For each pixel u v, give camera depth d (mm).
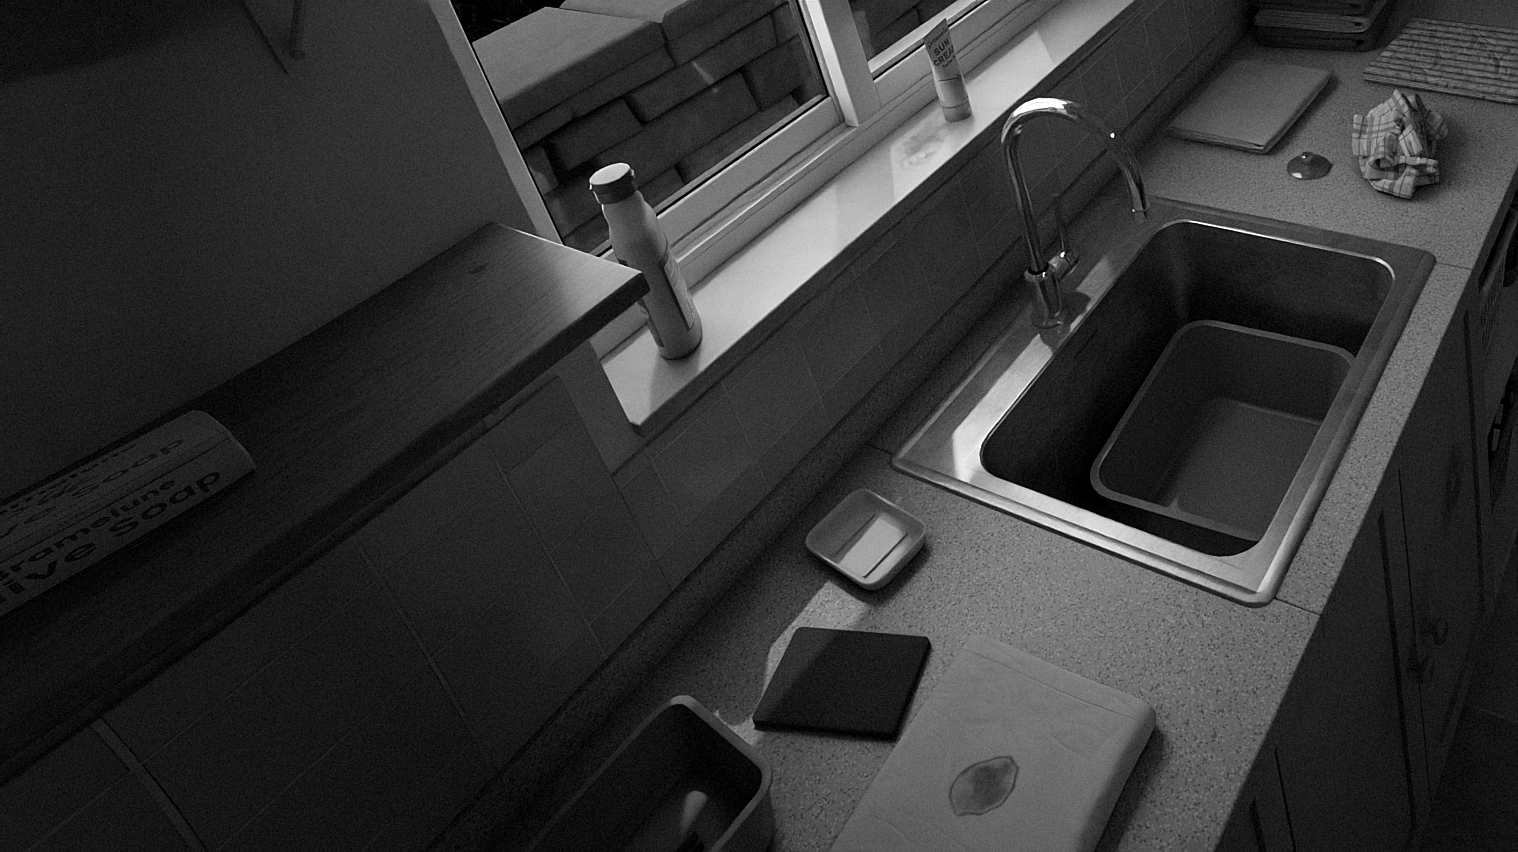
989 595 1143
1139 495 1532
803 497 1282
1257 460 1582
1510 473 2207
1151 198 1736
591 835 961
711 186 1348
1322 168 1732
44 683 622
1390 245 1544
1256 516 1497
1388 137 1690
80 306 757
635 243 1112
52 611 661
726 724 1054
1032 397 1415
